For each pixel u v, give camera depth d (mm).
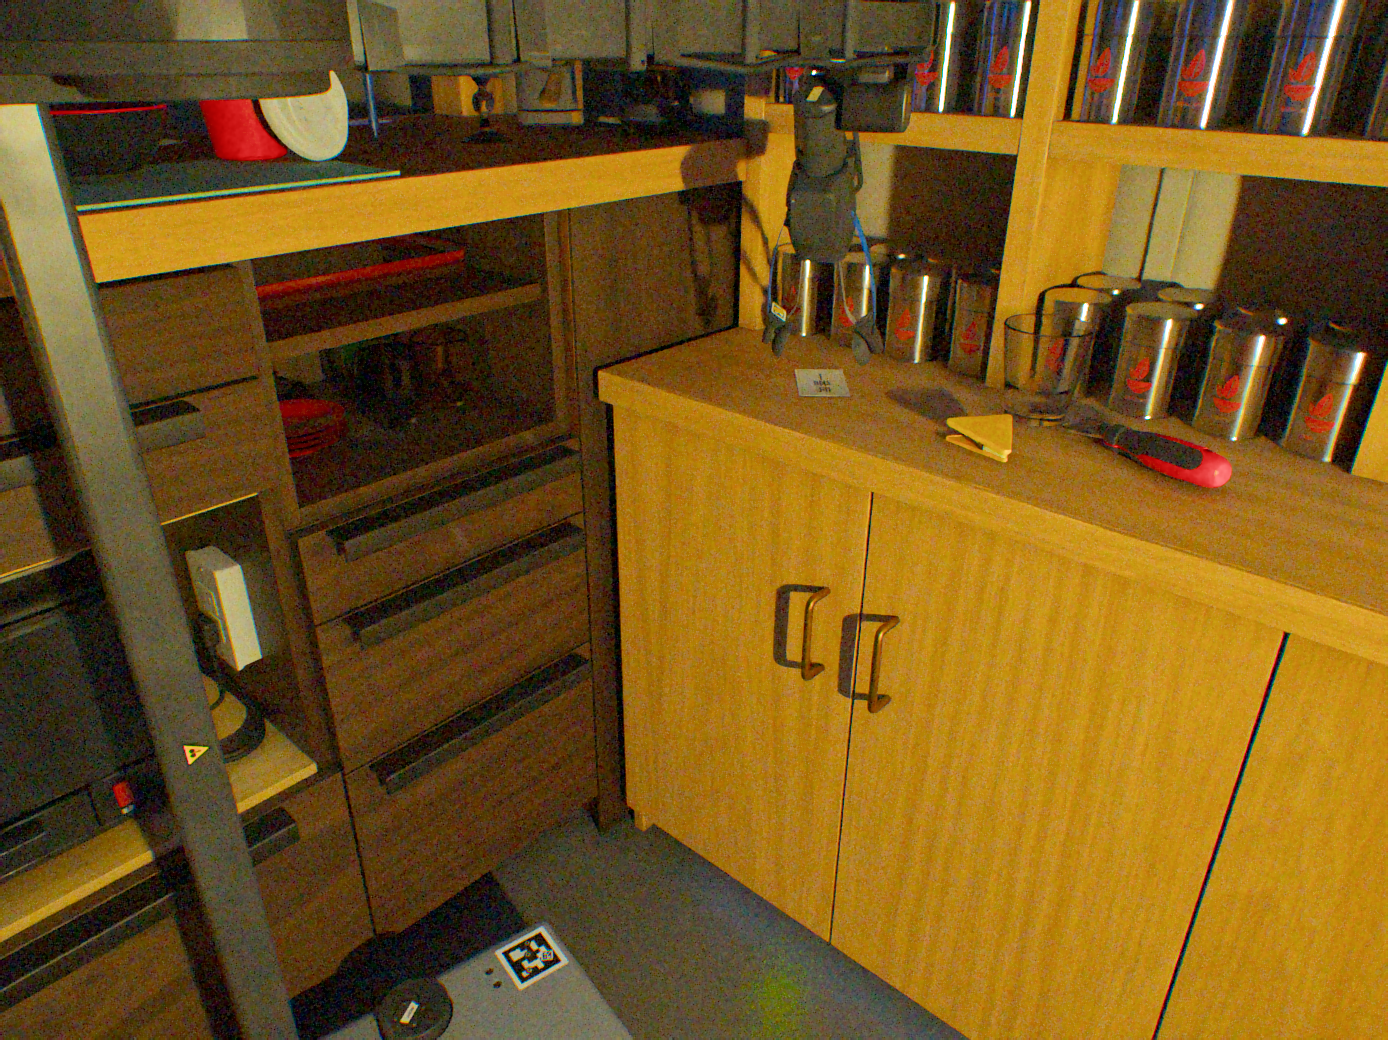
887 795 1065
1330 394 875
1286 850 782
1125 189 1111
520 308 1138
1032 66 940
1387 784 714
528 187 973
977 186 1226
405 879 1181
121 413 564
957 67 1013
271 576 959
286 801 1017
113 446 568
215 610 1023
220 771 683
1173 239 1088
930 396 1056
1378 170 789
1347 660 704
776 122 1155
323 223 830
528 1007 1023
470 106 1476
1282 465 892
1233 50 845
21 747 861
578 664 1256
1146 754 837
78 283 528
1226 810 812
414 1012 1000
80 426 554
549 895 1359
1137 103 914
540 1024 1005
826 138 831
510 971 1062
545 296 1100
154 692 635
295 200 806
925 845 1051
